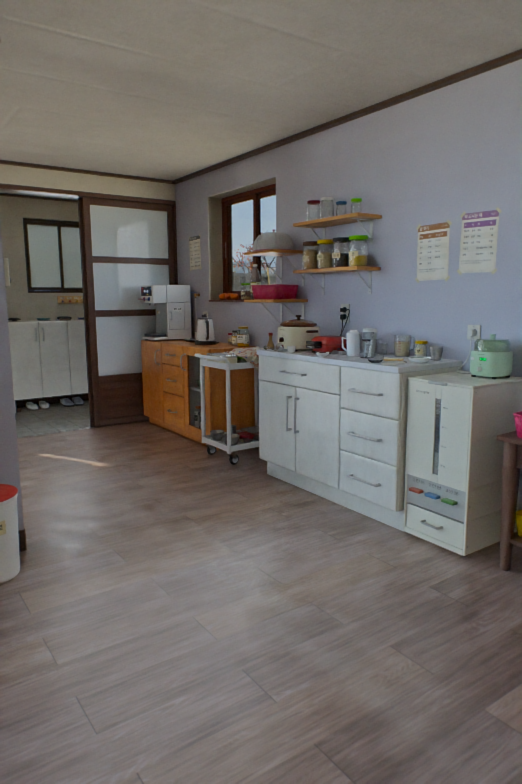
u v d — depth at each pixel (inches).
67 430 205.42
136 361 215.42
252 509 127.67
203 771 57.10
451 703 66.43
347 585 93.76
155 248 214.05
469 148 112.94
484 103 109.42
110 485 144.67
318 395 128.31
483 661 74.03
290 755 59.03
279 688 69.16
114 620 83.99
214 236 199.47
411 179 125.14
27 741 61.12
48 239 251.77
